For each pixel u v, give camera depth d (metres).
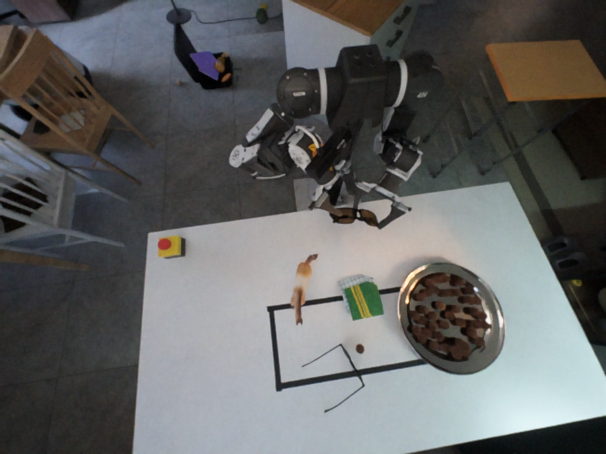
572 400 0.661
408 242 0.814
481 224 0.834
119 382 1.361
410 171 0.568
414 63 0.516
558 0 2.490
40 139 1.375
